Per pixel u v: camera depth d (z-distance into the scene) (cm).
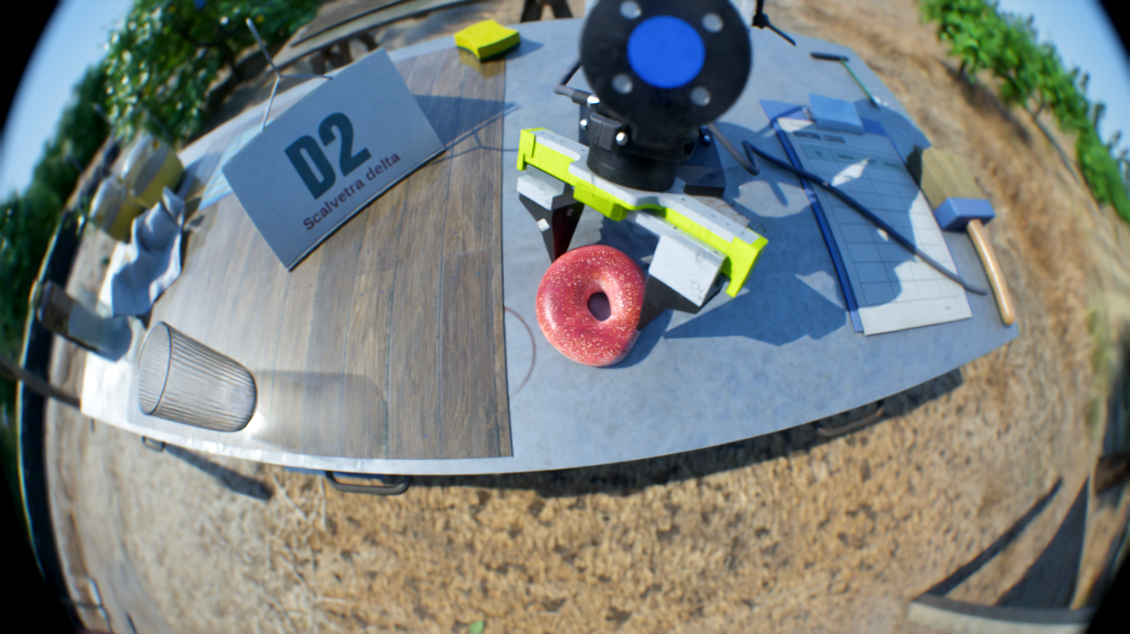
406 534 90.9
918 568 73.8
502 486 97.6
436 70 44.9
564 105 40.0
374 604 80.4
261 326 29.9
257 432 25.6
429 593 83.6
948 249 31.5
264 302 31.0
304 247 32.4
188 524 80.5
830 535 85.9
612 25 10.5
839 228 32.1
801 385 26.9
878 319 28.2
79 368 105.2
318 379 27.8
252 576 77.3
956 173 32.7
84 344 24.8
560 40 46.9
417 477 98.2
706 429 26.0
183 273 33.5
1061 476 63.9
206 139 47.7
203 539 79.8
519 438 26.1
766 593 80.7
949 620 44.4
